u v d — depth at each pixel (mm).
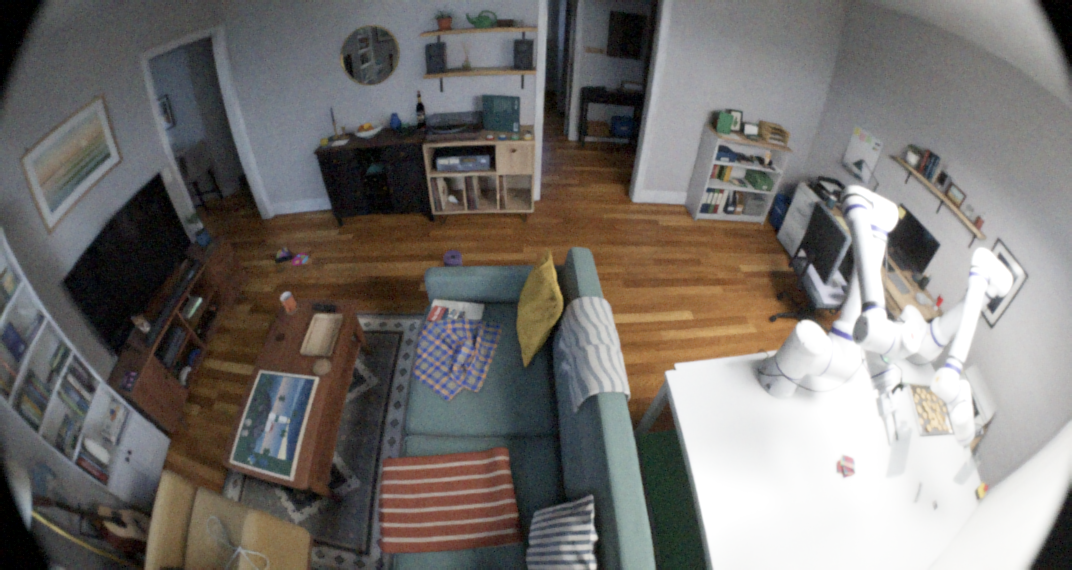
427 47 2284
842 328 1010
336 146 2619
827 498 835
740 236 3253
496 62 2592
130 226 1189
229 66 2094
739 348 2254
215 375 1825
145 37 965
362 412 1824
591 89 4105
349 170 2744
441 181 3020
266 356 1543
